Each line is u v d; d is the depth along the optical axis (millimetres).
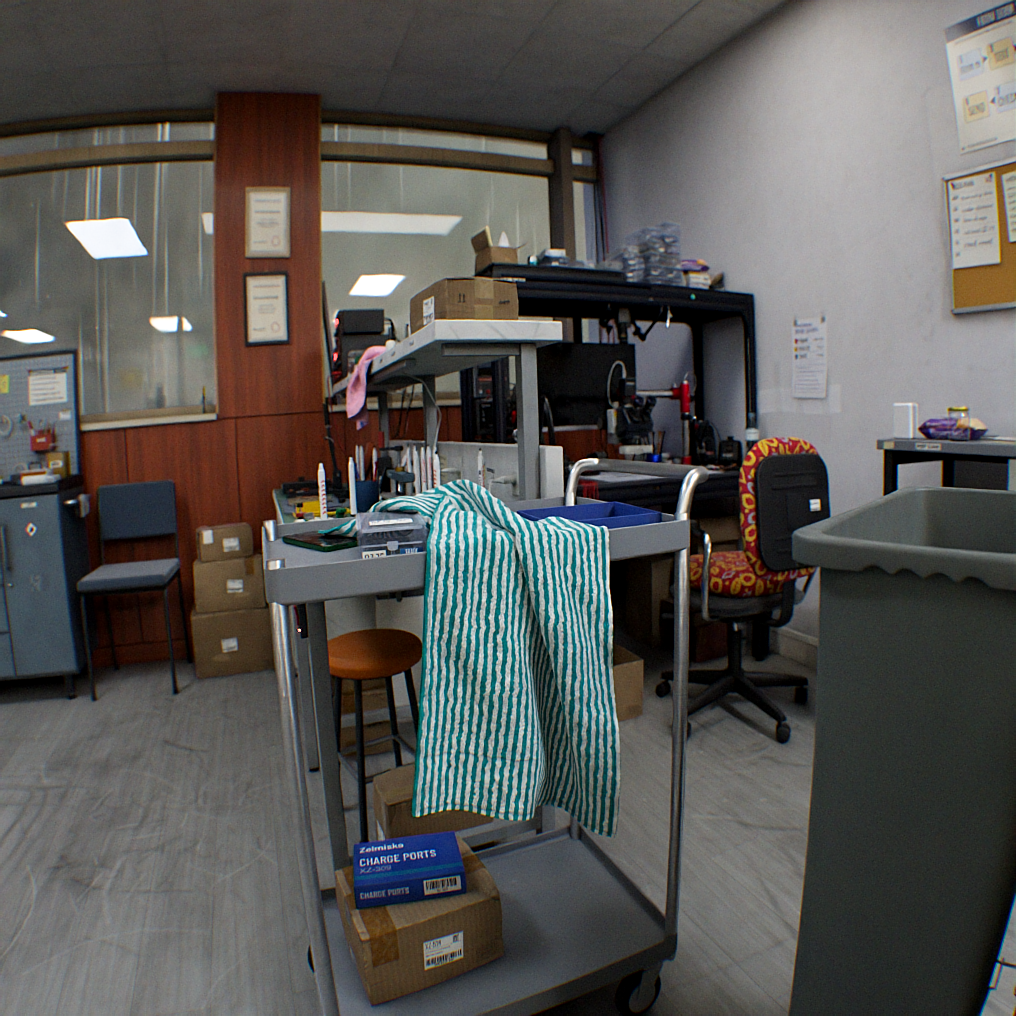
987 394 1921
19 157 2843
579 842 1452
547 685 981
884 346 2326
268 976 1230
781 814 1743
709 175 3206
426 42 2918
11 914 1265
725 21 2733
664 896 1470
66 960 1167
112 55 2517
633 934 1143
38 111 2790
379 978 990
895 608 523
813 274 2635
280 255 3299
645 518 1060
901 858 528
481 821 1584
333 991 858
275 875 1578
